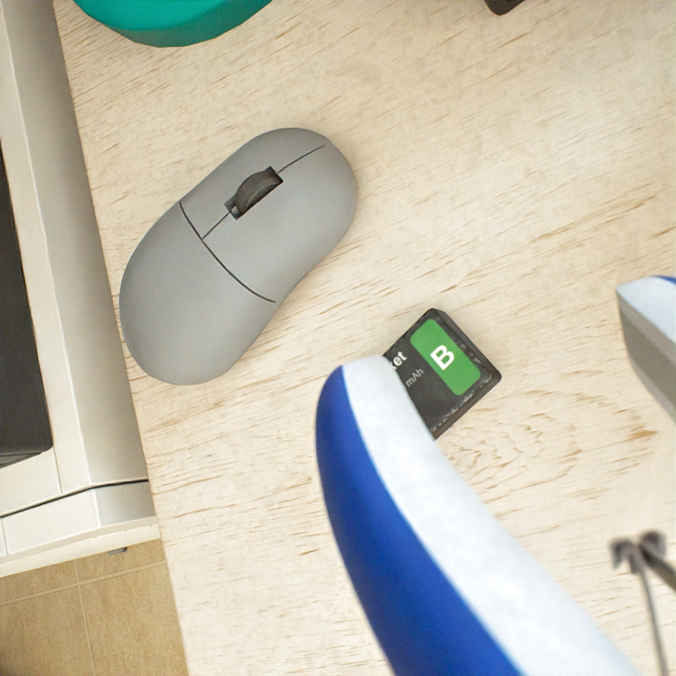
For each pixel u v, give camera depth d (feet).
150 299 0.897
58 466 1.111
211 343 0.872
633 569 0.214
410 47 0.905
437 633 0.177
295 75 0.977
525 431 0.809
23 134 1.201
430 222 0.876
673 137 0.765
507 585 0.183
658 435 0.749
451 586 0.186
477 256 0.848
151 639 4.048
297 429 0.935
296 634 0.913
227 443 0.980
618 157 0.787
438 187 0.875
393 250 0.895
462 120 0.868
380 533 0.219
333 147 0.883
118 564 4.190
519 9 0.848
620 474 0.762
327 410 0.311
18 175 1.199
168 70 1.075
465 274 0.852
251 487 0.958
